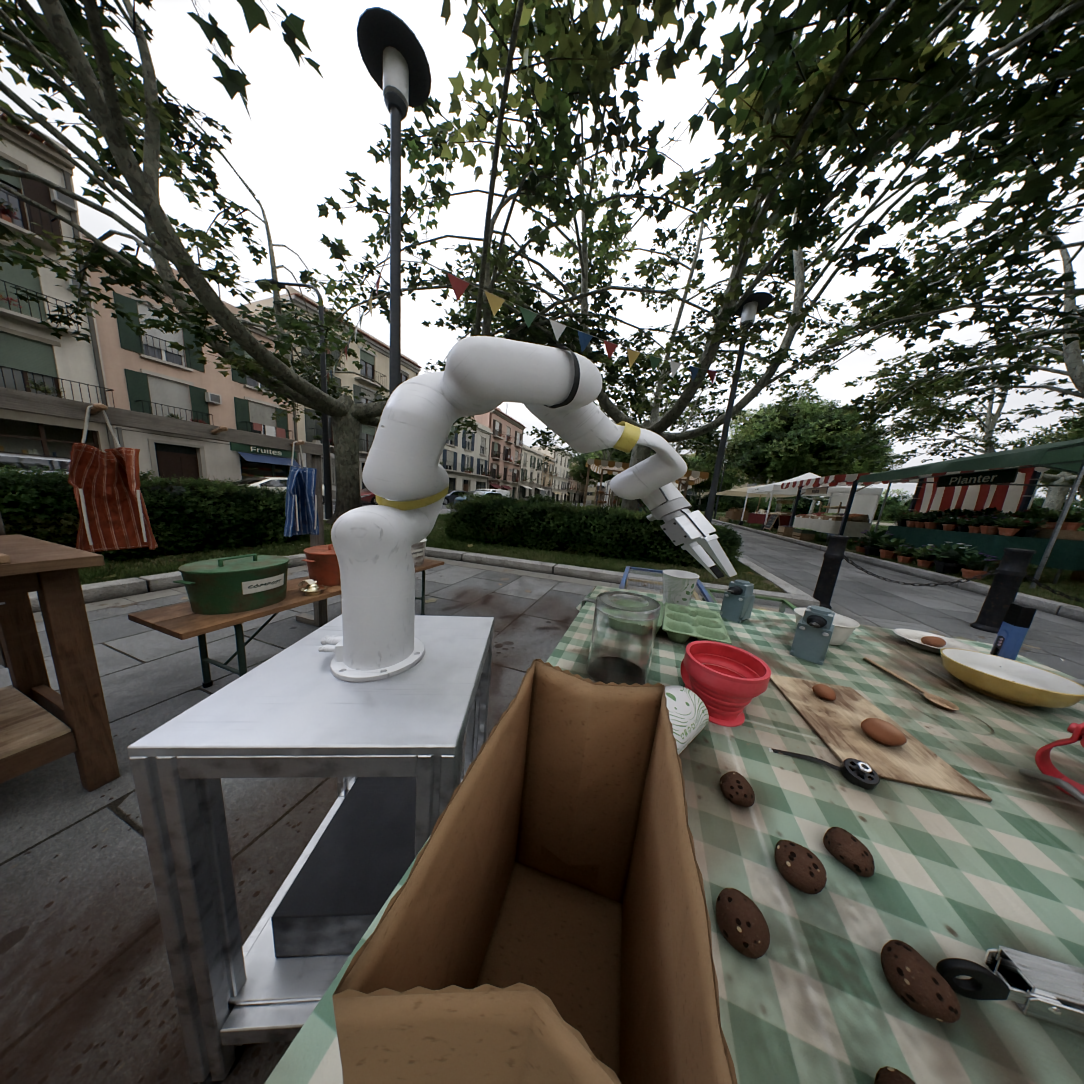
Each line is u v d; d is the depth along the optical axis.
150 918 0.524
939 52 1.862
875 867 0.203
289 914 0.408
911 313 7.783
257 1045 0.412
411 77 2.463
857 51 1.828
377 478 0.369
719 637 0.514
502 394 0.338
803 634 0.486
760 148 2.399
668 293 3.725
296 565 2.810
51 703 0.781
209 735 0.300
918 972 0.146
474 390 0.328
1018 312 3.744
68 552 0.657
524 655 1.465
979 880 0.199
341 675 0.397
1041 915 0.183
